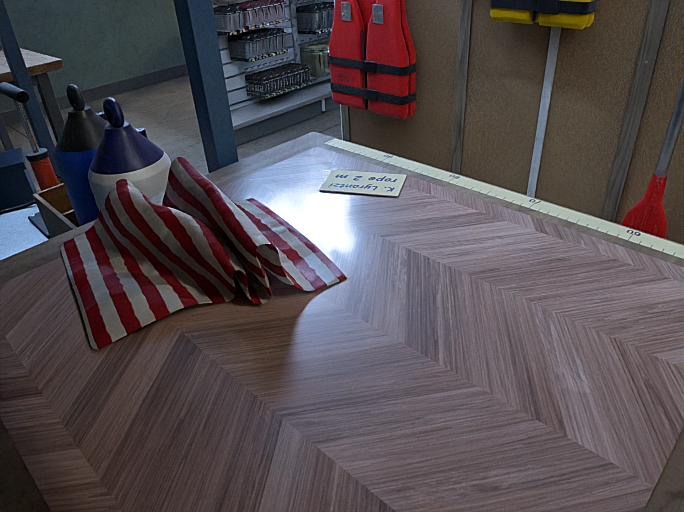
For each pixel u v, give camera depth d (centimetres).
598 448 28.0
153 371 35.2
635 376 32.2
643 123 145.6
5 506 27.0
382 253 46.0
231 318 39.6
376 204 53.8
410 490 26.7
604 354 34.0
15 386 34.6
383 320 38.4
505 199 53.2
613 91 147.7
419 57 190.8
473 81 179.3
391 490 26.8
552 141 168.3
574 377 32.5
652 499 25.3
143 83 464.7
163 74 475.5
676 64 132.9
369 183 57.7
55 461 29.3
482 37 169.5
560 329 36.3
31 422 31.9
